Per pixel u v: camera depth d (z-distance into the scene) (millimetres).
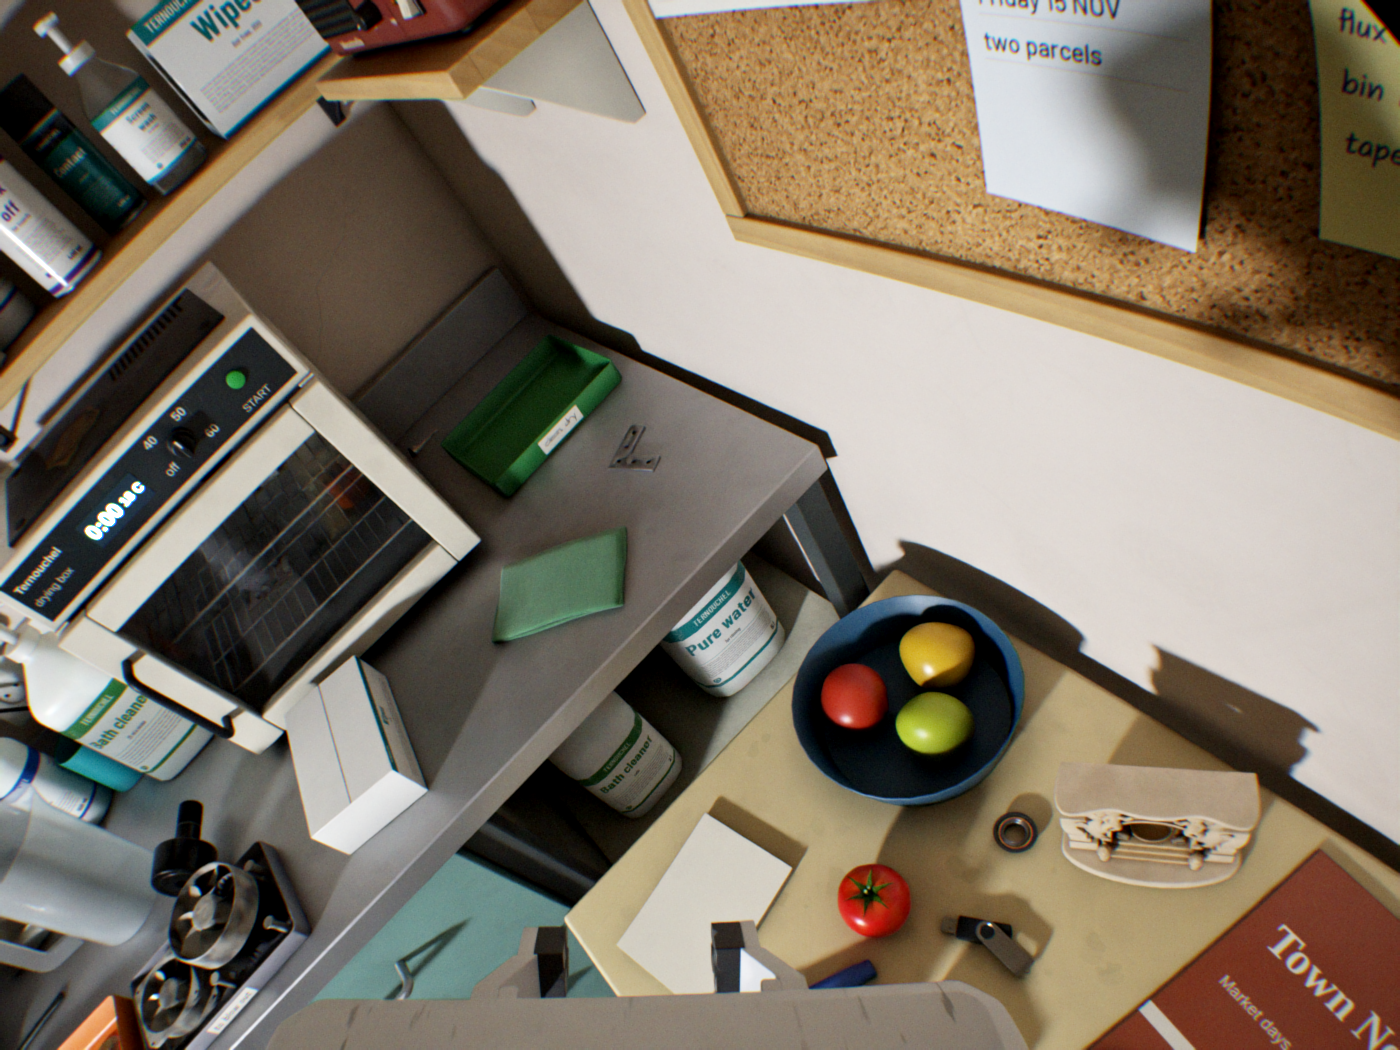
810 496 817
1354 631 416
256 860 806
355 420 743
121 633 728
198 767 947
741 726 1095
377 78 510
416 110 884
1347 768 513
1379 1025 466
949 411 578
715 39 429
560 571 813
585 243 841
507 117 731
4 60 687
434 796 746
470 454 1015
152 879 782
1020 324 450
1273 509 402
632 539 802
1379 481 333
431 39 498
